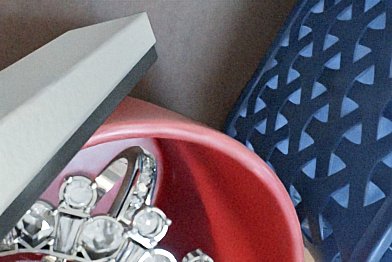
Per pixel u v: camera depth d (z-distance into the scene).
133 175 0.056
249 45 0.245
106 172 0.070
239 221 0.190
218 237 0.205
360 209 0.162
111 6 0.218
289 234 0.163
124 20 0.057
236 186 0.180
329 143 0.187
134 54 0.054
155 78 0.234
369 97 0.180
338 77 0.198
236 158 0.147
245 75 0.249
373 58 0.189
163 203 0.242
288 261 0.169
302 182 0.190
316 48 0.220
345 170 0.176
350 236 0.161
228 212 0.197
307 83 0.213
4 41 0.208
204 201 0.214
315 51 0.220
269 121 0.225
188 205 0.226
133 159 0.060
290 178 0.196
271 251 0.176
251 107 0.242
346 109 0.269
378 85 0.179
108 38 0.050
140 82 0.232
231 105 0.252
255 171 0.150
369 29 0.197
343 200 0.287
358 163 0.171
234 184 0.180
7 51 0.209
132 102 0.165
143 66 0.057
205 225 0.214
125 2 0.219
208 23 0.235
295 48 0.232
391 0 0.192
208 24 0.235
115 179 0.071
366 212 0.160
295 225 0.161
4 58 0.210
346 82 0.193
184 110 0.244
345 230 0.164
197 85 0.242
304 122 0.204
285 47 0.239
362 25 0.200
